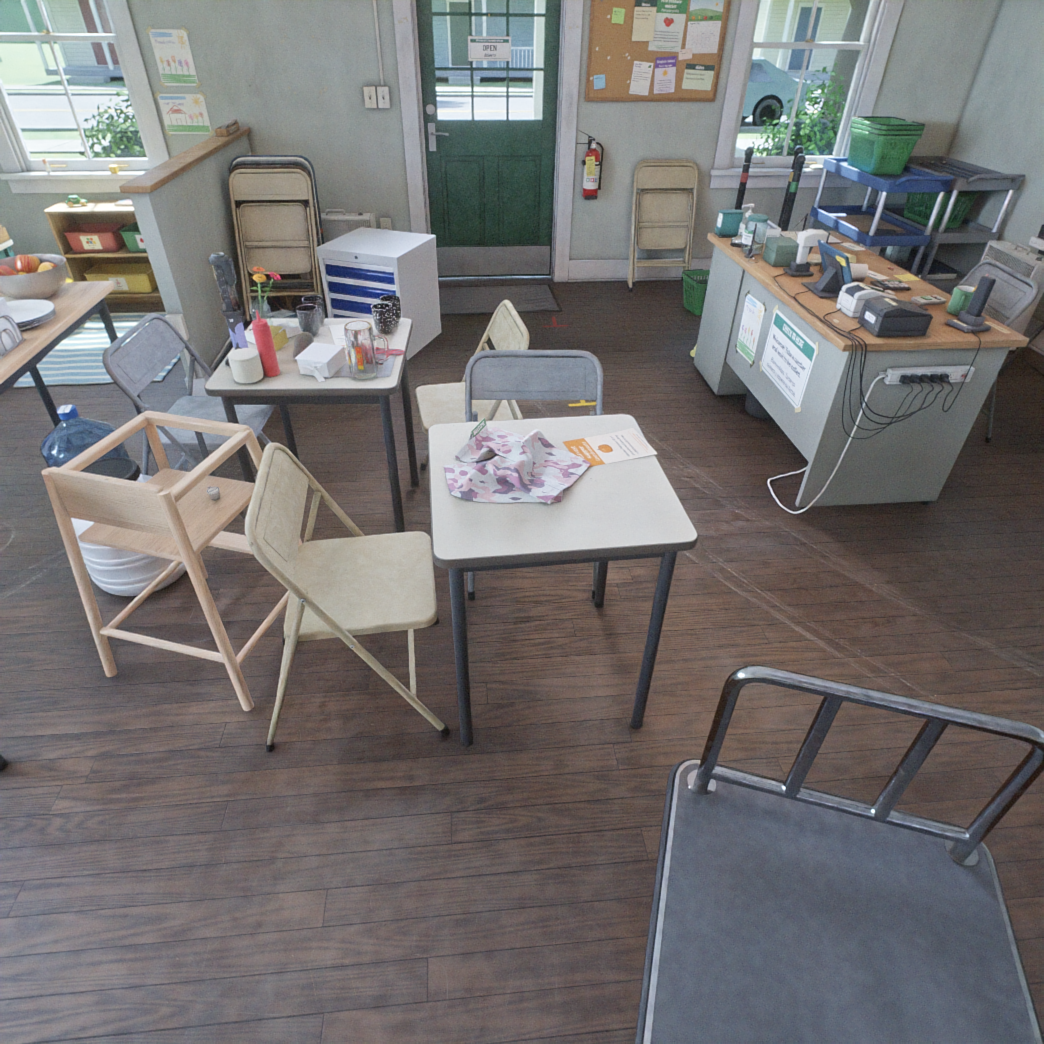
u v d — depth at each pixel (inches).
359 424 131.87
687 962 47.33
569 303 188.67
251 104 169.69
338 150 177.67
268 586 94.42
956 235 171.31
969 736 75.90
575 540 57.91
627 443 71.04
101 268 187.19
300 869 63.31
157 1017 53.88
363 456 122.38
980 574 98.16
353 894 61.57
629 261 196.79
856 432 101.73
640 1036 44.25
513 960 57.41
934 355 94.86
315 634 64.89
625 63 171.37
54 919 59.59
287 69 165.98
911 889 51.49
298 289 159.25
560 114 177.59
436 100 176.18
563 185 187.27
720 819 55.82
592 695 79.90
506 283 202.11
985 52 177.27
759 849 53.84
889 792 51.65
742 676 48.88
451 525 59.42
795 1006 45.29
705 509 110.37
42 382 102.25
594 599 91.96
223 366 85.46
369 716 77.16
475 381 87.24
